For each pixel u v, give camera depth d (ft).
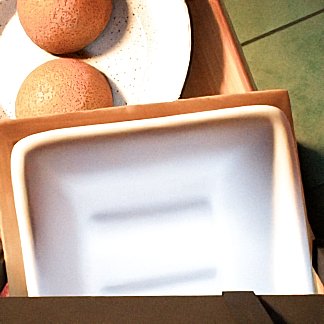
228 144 0.793
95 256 0.817
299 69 4.762
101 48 1.854
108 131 0.736
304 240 0.772
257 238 0.812
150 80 1.764
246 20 4.922
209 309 0.503
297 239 0.772
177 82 1.721
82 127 0.735
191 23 1.735
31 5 1.794
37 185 0.728
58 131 0.730
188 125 0.752
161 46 1.766
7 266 0.753
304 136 4.674
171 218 0.827
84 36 1.816
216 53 1.781
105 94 1.776
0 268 0.739
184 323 0.482
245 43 4.900
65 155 0.739
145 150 0.766
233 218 0.838
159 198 0.835
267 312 0.497
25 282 0.756
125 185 0.825
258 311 0.462
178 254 0.838
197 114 0.758
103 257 0.819
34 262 0.716
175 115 0.795
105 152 0.751
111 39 1.851
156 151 0.773
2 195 0.754
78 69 1.766
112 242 0.814
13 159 0.721
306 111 4.700
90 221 0.815
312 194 4.595
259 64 4.842
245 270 0.832
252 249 0.820
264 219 0.799
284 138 0.772
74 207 0.810
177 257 0.837
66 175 0.774
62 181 0.779
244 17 4.930
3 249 0.753
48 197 0.747
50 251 0.734
